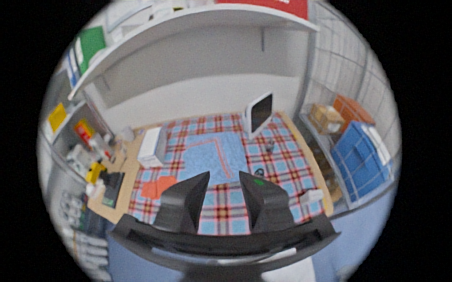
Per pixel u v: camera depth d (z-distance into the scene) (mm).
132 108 607
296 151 452
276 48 375
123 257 602
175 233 52
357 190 176
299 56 379
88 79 217
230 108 683
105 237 716
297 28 181
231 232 289
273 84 546
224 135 511
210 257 55
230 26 307
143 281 433
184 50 395
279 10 115
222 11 148
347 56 214
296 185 354
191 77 516
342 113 423
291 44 336
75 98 340
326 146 421
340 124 391
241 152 454
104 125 618
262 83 547
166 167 468
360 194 168
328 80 438
